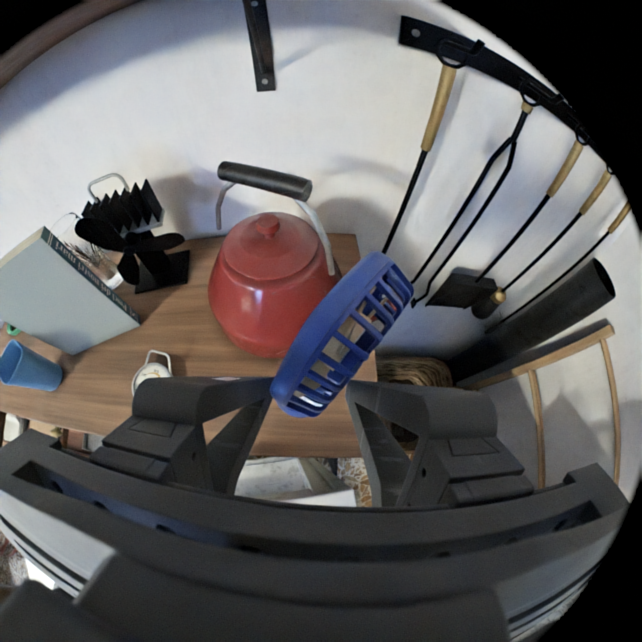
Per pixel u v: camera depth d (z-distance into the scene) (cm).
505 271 41.3
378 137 23.4
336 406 30.1
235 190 34.0
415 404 5.3
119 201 26.8
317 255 23.5
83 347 36.6
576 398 34.9
